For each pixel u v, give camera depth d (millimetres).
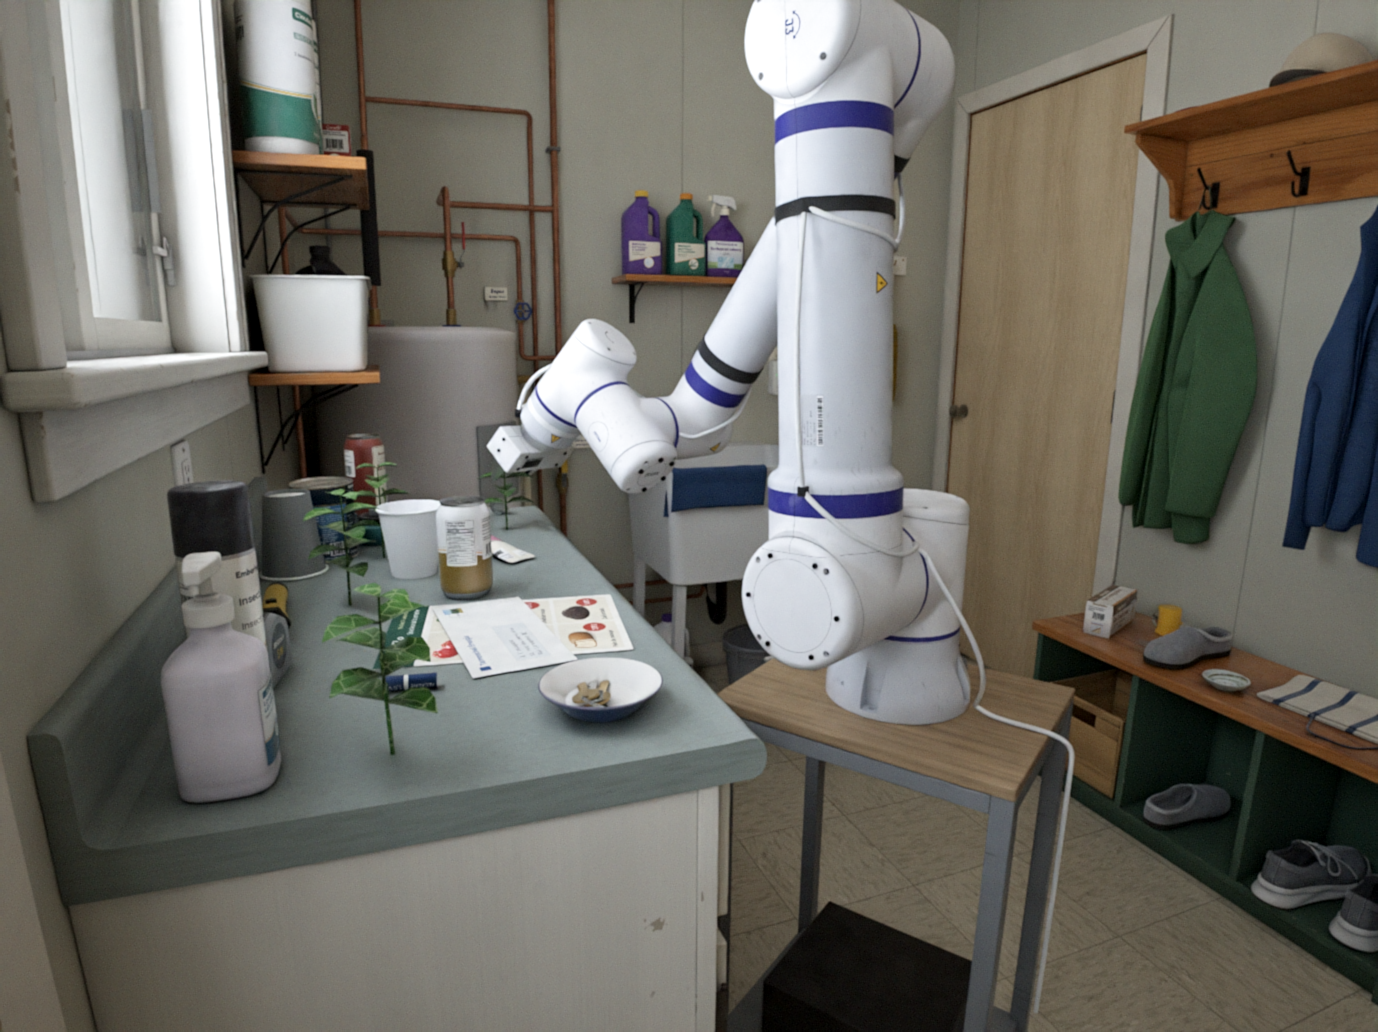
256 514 1261
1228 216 1979
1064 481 2626
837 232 838
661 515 2346
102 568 623
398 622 917
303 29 1329
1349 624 1829
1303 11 1804
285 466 1816
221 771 548
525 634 878
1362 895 1571
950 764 946
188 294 1189
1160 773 2034
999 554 2939
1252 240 1978
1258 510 2020
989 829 915
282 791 570
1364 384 1682
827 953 1285
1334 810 1800
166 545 810
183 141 1147
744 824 2063
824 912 1381
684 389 1225
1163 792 1967
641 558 2605
